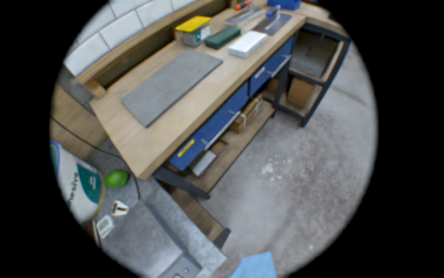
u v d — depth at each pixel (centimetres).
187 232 41.8
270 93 134.4
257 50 51.0
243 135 116.2
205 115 41.6
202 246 39.1
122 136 40.3
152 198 49.0
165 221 44.4
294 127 129.3
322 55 93.2
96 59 43.5
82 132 56.4
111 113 46.7
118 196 51.2
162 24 52.6
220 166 106.1
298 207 96.0
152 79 50.3
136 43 49.5
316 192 98.5
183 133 38.1
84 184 43.7
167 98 43.5
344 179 98.3
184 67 50.6
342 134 116.9
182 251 33.5
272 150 121.9
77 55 37.8
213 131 55.7
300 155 115.2
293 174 108.7
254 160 120.1
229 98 51.7
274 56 63.0
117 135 40.9
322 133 121.2
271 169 113.8
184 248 37.3
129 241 35.9
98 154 63.5
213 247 38.6
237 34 57.5
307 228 87.7
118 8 39.3
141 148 37.0
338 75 153.1
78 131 54.8
